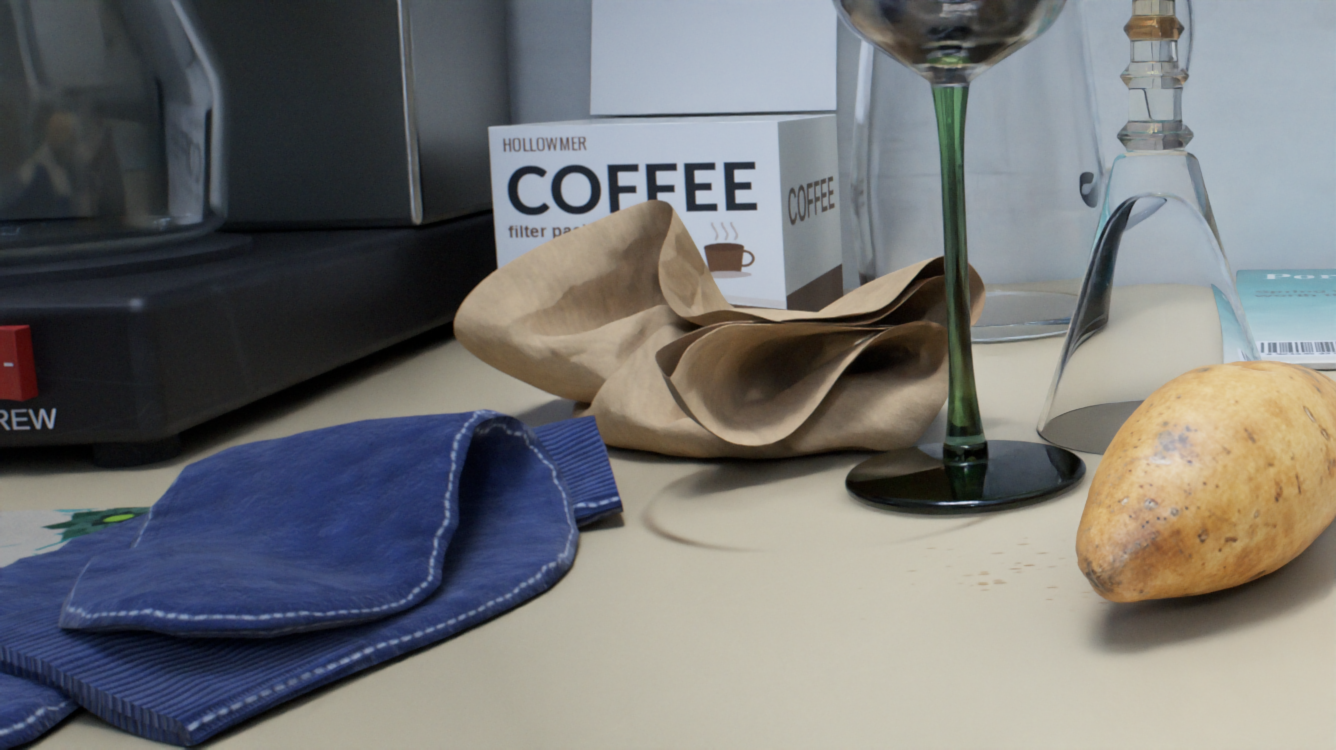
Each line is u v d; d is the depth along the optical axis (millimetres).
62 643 247
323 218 586
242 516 302
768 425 413
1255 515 296
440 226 619
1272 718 256
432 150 607
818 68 739
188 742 232
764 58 737
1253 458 298
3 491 384
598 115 763
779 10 739
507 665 273
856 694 264
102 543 320
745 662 278
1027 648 288
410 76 588
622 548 346
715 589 318
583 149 614
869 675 273
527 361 440
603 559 337
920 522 370
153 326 405
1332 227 846
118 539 323
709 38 734
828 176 720
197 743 232
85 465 413
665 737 244
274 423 470
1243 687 269
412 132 590
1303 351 584
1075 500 391
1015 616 305
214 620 248
